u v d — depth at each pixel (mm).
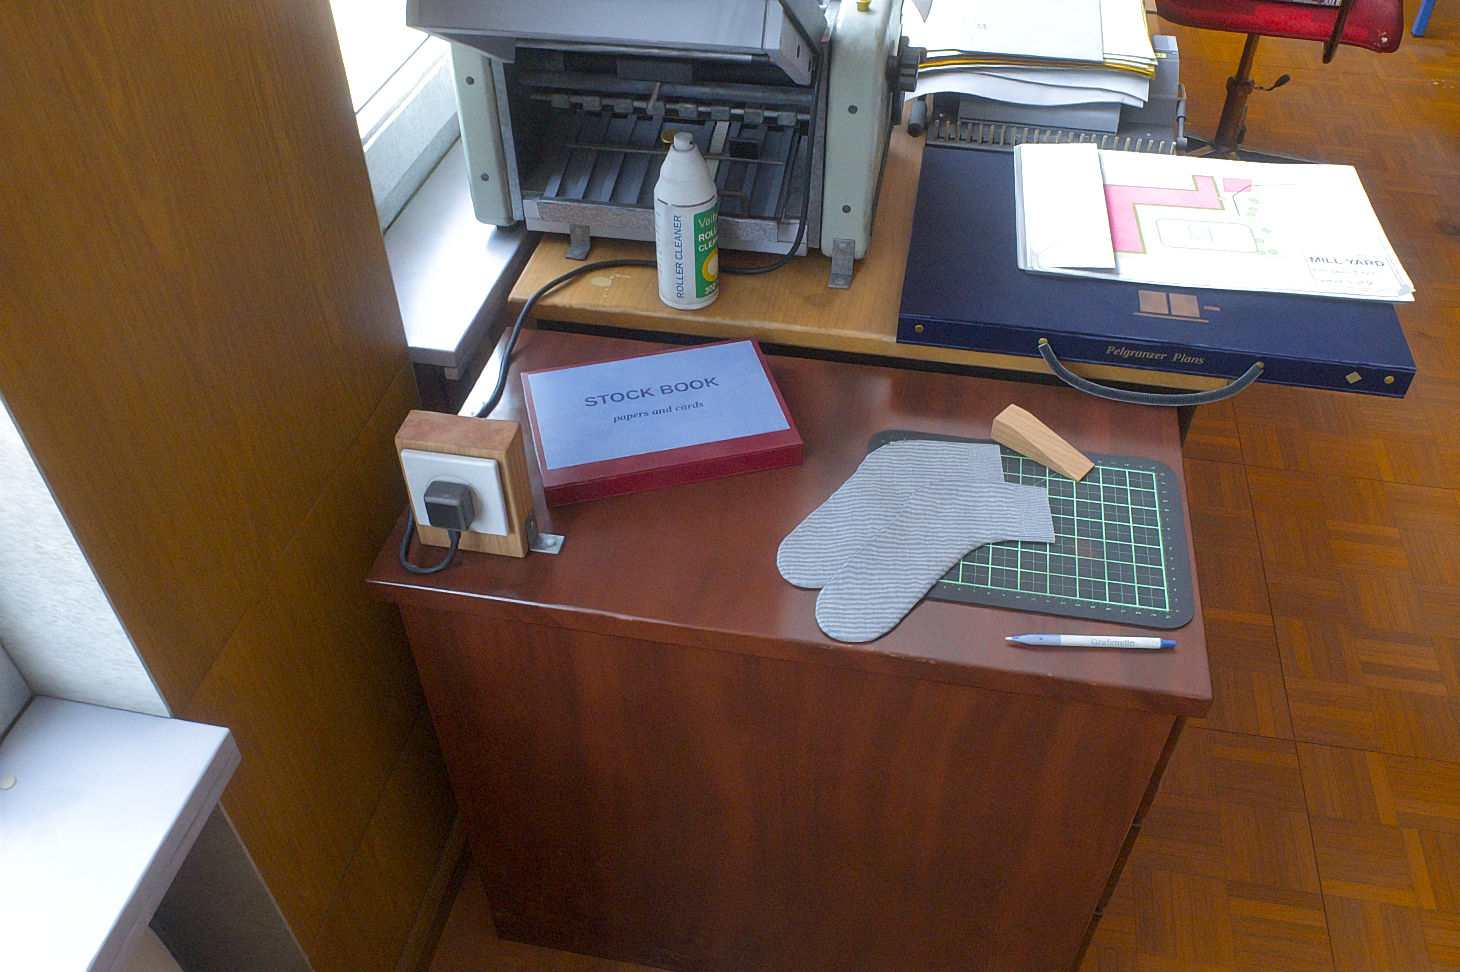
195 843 1049
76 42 716
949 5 1693
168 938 1216
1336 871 1586
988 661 981
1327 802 1665
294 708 1102
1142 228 1345
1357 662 1849
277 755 1080
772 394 1195
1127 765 1044
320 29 996
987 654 986
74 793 855
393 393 1232
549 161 1387
